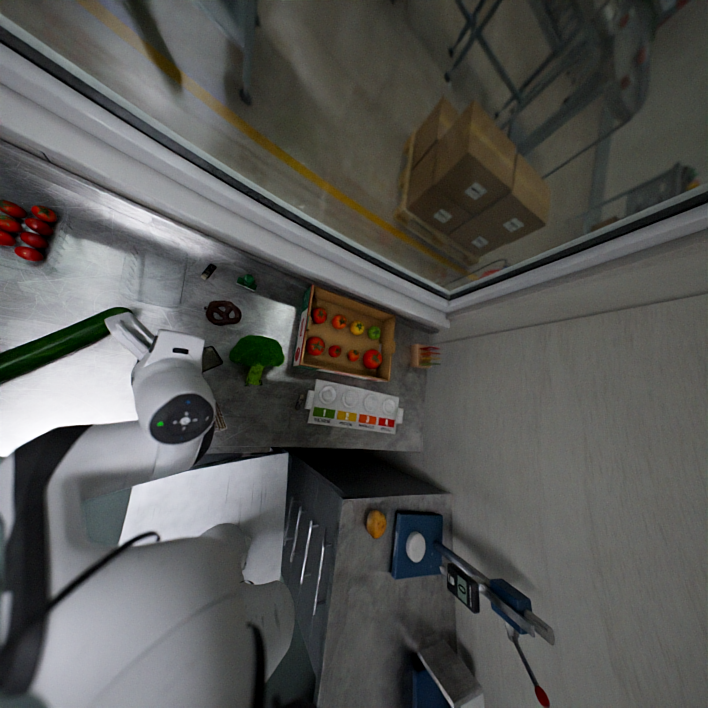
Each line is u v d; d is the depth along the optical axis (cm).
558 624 93.0
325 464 146.1
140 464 38.6
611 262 73.2
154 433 35.2
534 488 101.0
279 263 86.7
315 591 99.5
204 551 29.6
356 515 99.0
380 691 97.7
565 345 102.0
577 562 90.5
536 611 97.4
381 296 95.4
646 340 87.5
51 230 67.0
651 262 69.7
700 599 75.5
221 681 23.9
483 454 117.9
